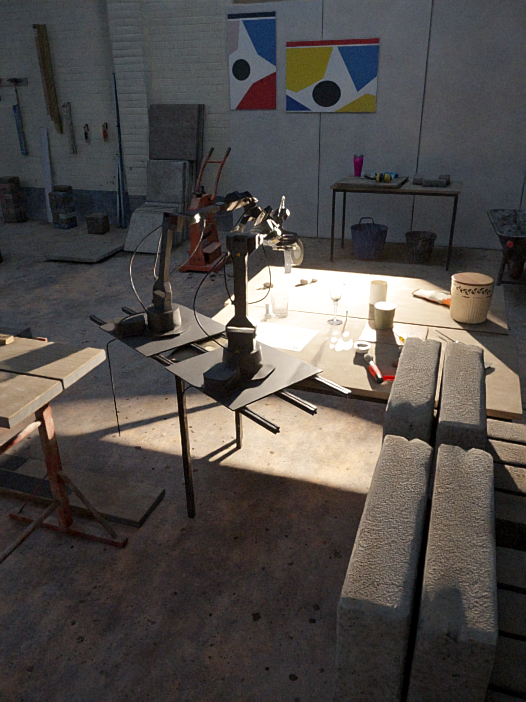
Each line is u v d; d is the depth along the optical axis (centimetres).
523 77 535.9
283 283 281.2
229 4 597.0
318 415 310.2
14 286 520.9
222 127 652.3
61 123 717.6
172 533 230.0
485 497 96.1
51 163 746.0
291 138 628.9
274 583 206.2
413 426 119.5
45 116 721.0
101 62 668.2
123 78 649.8
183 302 475.5
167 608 197.0
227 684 171.7
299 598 200.0
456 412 120.9
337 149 617.6
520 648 94.1
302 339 218.9
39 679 174.1
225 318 240.1
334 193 549.6
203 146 668.8
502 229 499.1
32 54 692.6
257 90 619.1
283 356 199.6
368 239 571.1
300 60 592.7
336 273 294.7
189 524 234.6
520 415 168.1
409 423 119.6
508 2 516.6
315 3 567.8
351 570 82.3
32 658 180.5
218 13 604.1
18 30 686.0
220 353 202.6
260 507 243.4
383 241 578.6
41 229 730.0
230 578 208.6
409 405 124.2
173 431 298.0
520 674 90.0
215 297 485.5
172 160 646.9
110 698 168.3
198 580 208.0
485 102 554.3
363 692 82.4
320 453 278.3
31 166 758.0
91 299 485.8
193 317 234.5
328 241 652.1
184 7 612.9
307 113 612.7
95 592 203.7
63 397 332.6
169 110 640.9
